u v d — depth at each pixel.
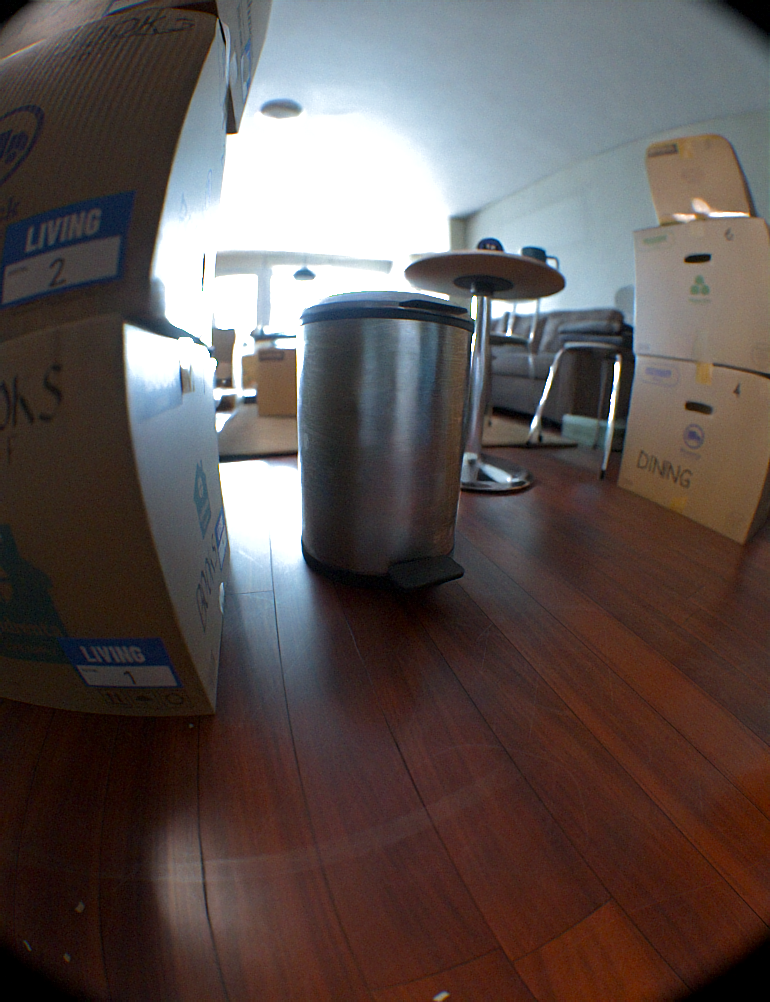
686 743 0.172
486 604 0.417
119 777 0.153
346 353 0.356
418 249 5.116
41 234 0.096
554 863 0.114
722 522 0.576
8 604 0.148
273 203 3.253
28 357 0.118
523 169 2.215
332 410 0.385
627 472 0.877
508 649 0.338
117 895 0.058
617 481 0.968
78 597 0.169
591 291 2.249
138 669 0.200
